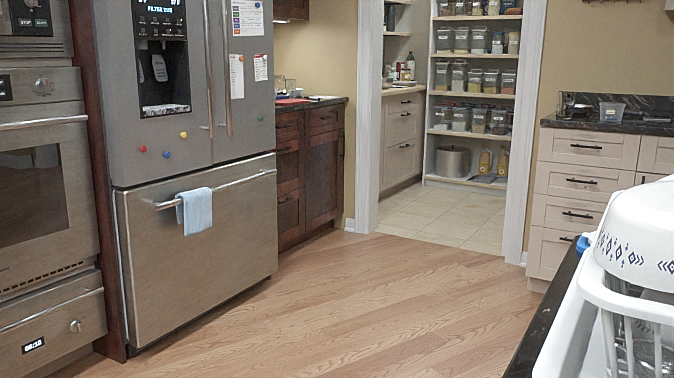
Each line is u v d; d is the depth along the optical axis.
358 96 3.472
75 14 1.848
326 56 3.556
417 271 3.072
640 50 2.645
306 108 3.211
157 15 1.975
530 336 0.619
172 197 2.159
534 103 2.929
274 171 2.604
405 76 4.872
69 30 1.852
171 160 2.128
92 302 2.056
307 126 3.209
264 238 2.722
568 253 0.870
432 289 2.846
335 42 3.500
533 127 2.958
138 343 2.116
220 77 2.298
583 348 0.586
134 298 2.068
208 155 2.300
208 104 2.180
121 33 1.858
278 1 3.272
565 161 2.523
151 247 2.101
